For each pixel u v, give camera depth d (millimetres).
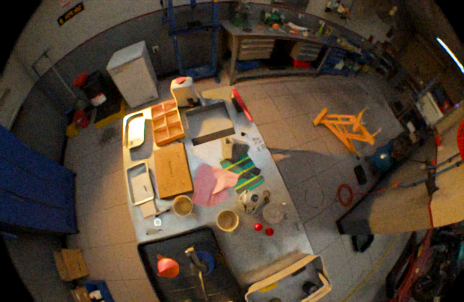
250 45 1574
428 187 463
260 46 1626
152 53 1665
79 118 1420
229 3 1367
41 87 696
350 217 1323
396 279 1010
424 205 441
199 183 682
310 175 1718
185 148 744
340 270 1225
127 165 669
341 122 1720
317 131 2020
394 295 841
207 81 2200
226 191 682
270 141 1850
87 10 503
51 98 992
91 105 1740
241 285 505
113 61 1130
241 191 687
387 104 3014
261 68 2234
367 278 1129
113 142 1612
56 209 753
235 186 694
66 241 892
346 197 1640
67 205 968
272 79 2390
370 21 1712
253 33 1423
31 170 476
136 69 1344
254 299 472
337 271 1221
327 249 1350
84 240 1010
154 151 658
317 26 1997
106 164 1477
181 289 460
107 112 1634
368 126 2305
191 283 482
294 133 1946
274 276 508
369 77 3547
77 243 953
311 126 2041
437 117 1494
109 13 758
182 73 1954
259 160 762
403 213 619
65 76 975
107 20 823
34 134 682
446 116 653
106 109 1590
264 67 2259
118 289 870
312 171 1743
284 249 591
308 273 536
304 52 1919
